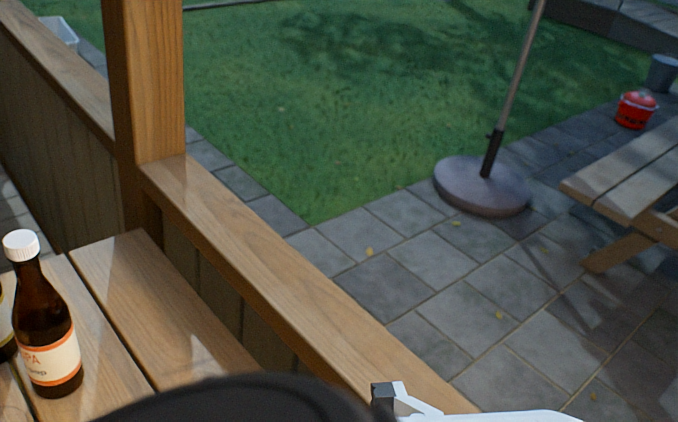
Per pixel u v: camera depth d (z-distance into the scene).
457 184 2.668
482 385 1.772
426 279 2.175
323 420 0.066
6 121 1.882
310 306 0.647
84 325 0.718
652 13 5.780
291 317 0.629
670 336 2.057
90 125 0.983
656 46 5.393
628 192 2.048
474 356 1.871
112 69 0.811
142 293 0.780
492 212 2.578
